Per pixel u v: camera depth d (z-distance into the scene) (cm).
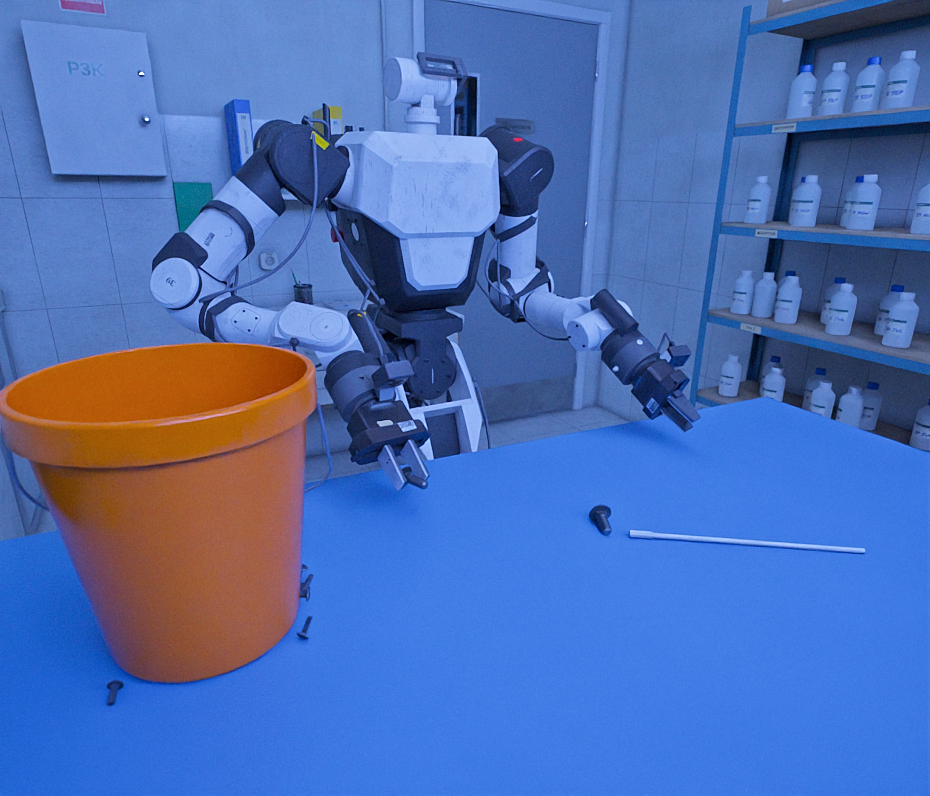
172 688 57.4
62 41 201.0
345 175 101.0
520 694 57.2
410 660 61.2
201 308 95.7
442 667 60.3
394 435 85.7
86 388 62.2
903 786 48.8
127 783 48.3
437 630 65.4
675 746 52.1
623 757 51.0
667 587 72.9
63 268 232.7
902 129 206.5
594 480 99.6
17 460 214.2
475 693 57.3
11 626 65.2
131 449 45.5
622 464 105.6
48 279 231.6
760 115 253.5
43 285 231.4
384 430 85.5
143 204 238.2
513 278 134.8
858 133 219.1
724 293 282.8
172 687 57.5
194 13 227.0
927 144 202.2
